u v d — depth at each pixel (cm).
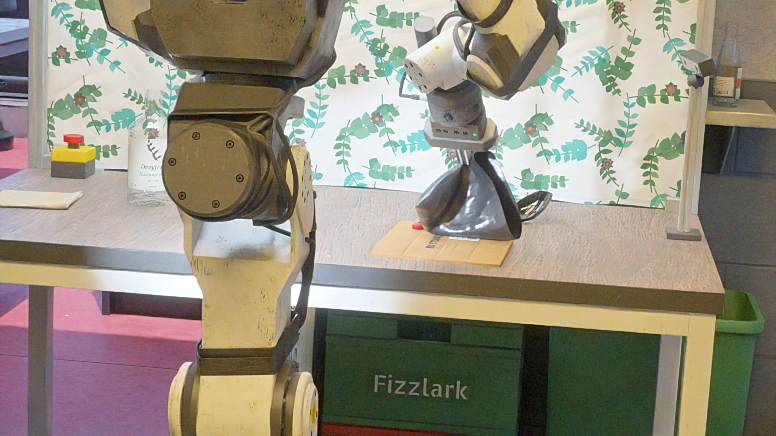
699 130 304.5
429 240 269.5
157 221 275.9
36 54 318.3
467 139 262.3
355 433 335.2
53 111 323.8
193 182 194.5
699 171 305.9
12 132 869.8
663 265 260.9
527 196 294.8
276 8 198.4
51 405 332.2
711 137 346.4
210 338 220.6
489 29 217.6
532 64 221.2
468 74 227.4
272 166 201.2
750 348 323.5
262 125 196.6
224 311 219.5
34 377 328.2
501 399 330.2
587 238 279.6
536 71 225.7
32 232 262.1
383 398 333.3
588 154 311.2
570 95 311.0
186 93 203.7
